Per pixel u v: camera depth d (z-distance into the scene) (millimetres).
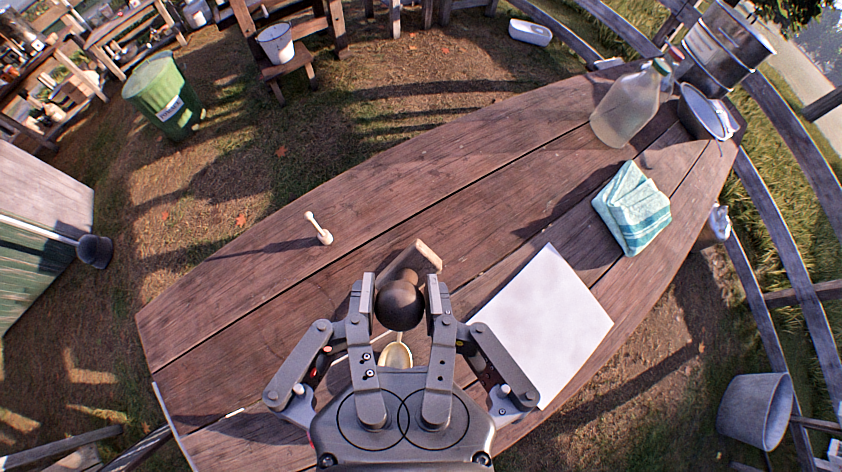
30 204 719
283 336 419
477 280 465
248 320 421
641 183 525
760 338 1239
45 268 942
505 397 123
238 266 448
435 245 481
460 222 495
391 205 498
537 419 394
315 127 1550
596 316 448
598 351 433
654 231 481
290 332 422
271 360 404
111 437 825
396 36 1858
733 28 449
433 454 93
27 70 788
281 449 353
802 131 613
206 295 426
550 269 472
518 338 433
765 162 1792
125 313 1100
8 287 723
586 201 524
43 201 823
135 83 954
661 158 591
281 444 357
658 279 481
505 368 130
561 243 493
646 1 2994
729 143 685
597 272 479
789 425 955
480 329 149
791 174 1969
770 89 690
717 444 983
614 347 435
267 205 1392
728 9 434
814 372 1043
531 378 413
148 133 1533
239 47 1842
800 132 625
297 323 428
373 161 524
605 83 665
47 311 992
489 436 101
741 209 1654
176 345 389
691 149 626
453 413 110
